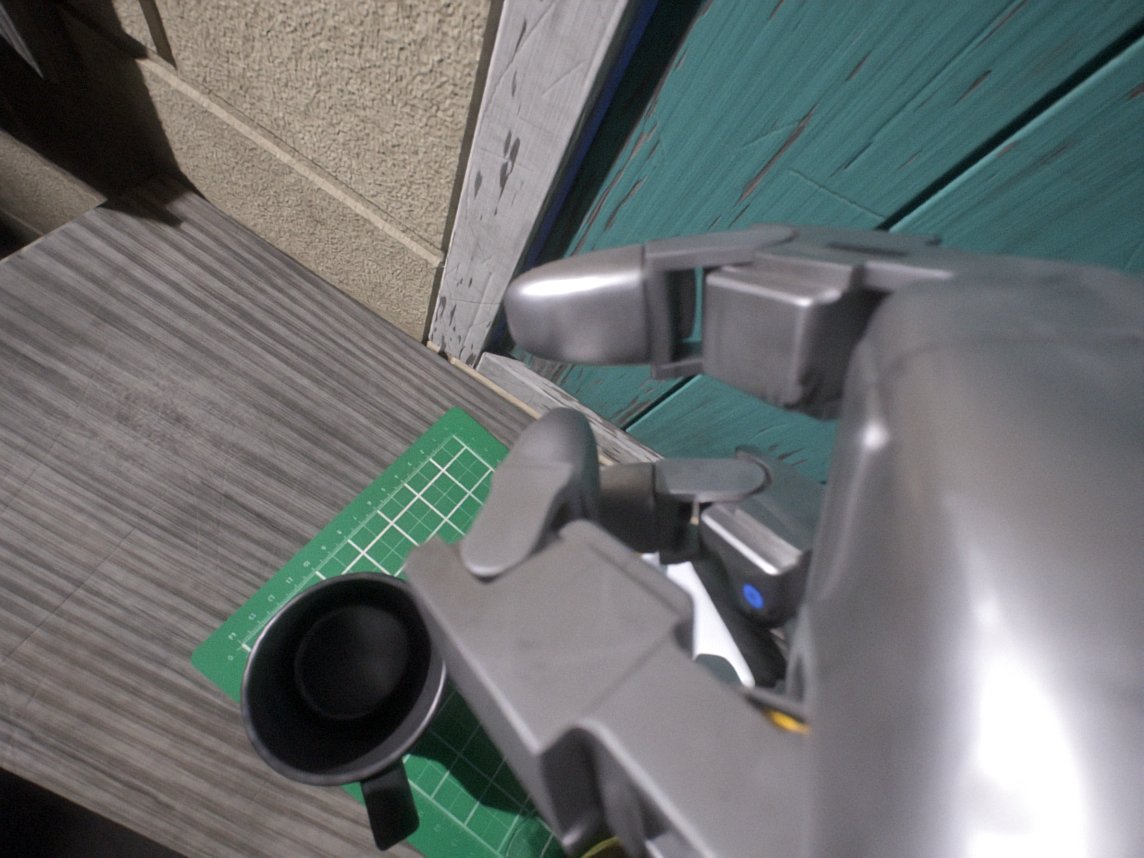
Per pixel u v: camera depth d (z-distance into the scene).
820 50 0.157
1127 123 0.140
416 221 0.286
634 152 0.208
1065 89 0.143
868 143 0.170
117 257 0.324
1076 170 0.153
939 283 0.053
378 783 0.191
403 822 0.188
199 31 0.249
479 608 0.061
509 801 0.291
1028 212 0.166
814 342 0.072
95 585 0.260
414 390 0.367
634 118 0.197
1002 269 0.059
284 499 0.308
